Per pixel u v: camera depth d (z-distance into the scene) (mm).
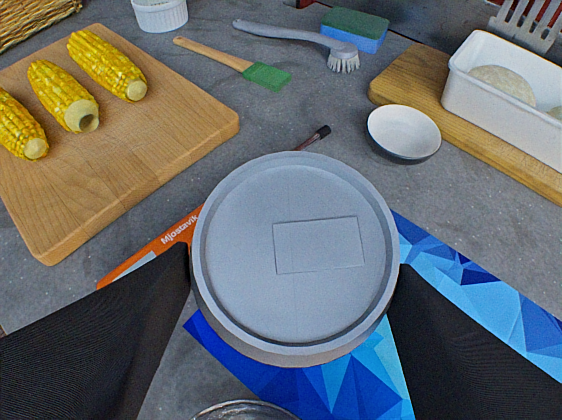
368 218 92
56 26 526
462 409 56
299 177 96
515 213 325
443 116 377
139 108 364
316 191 94
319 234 89
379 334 256
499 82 349
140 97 353
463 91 346
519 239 308
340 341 78
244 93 415
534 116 310
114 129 345
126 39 491
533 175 332
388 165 355
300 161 95
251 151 360
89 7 564
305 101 409
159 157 324
